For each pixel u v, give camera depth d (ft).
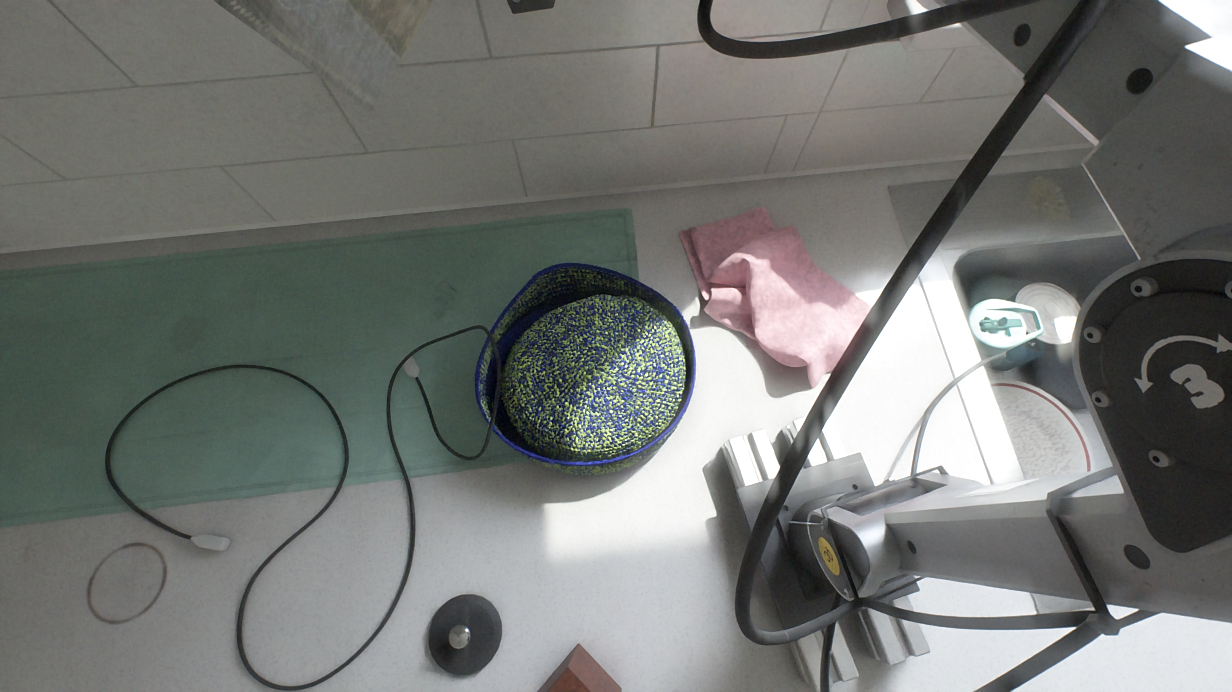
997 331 2.162
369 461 1.840
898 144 2.194
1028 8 0.529
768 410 1.926
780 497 0.515
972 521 0.818
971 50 1.790
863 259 2.146
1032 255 2.269
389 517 1.780
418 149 1.890
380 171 1.964
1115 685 1.643
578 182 2.162
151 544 1.741
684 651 1.657
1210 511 0.433
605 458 1.759
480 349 1.986
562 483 1.827
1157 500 0.471
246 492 1.799
